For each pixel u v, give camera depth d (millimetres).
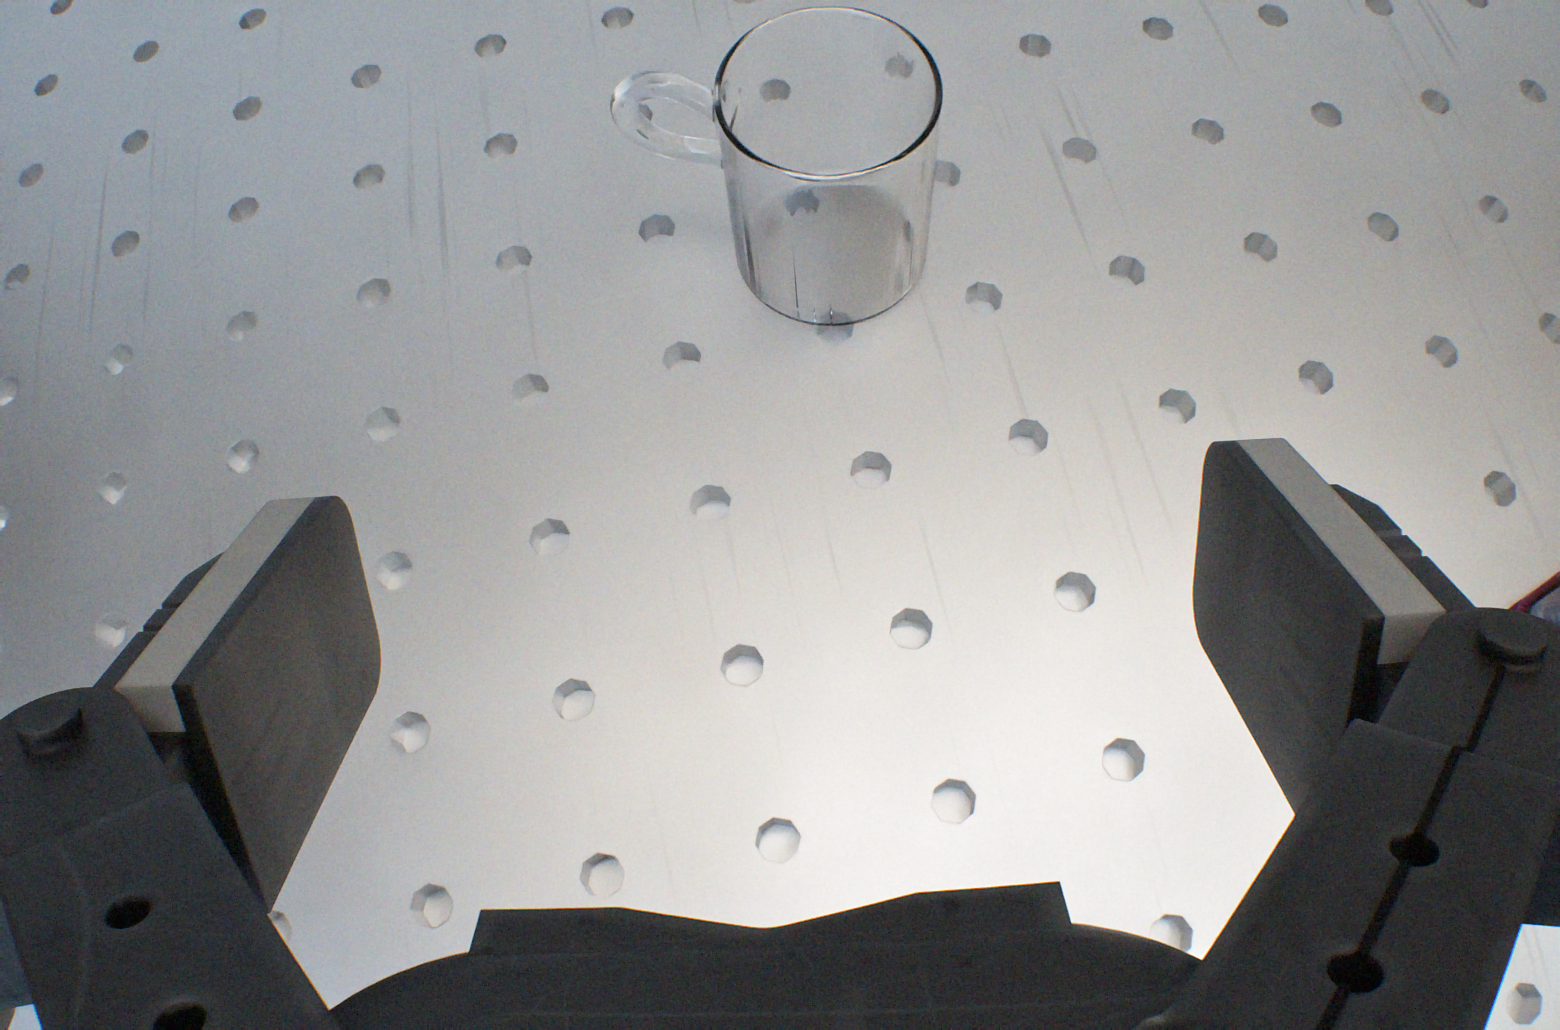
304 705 105
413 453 391
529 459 388
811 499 378
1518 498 367
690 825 343
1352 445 377
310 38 465
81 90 465
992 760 346
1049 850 335
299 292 417
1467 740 67
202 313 417
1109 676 353
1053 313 399
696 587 369
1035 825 338
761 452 385
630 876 338
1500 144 421
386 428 408
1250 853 331
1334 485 111
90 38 477
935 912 62
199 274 423
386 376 402
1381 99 430
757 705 355
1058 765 344
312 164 439
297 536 106
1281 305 397
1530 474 370
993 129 429
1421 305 396
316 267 421
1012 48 444
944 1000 55
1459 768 57
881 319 401
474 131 440
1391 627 82
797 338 400
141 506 389
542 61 452
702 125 435
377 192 432
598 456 387
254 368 406
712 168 428
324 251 423
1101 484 376
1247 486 105
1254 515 104
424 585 374
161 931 52
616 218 422
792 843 351
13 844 66
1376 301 397
